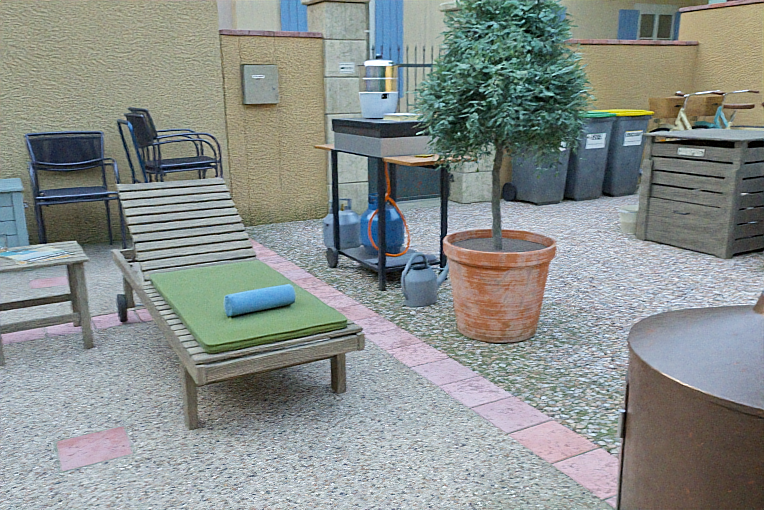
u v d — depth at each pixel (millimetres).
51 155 5068
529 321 3223
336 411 2574
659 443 1064
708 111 7728
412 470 2178
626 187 7343
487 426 2452
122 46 5200
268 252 5036
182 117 5513
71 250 3269
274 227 5919
